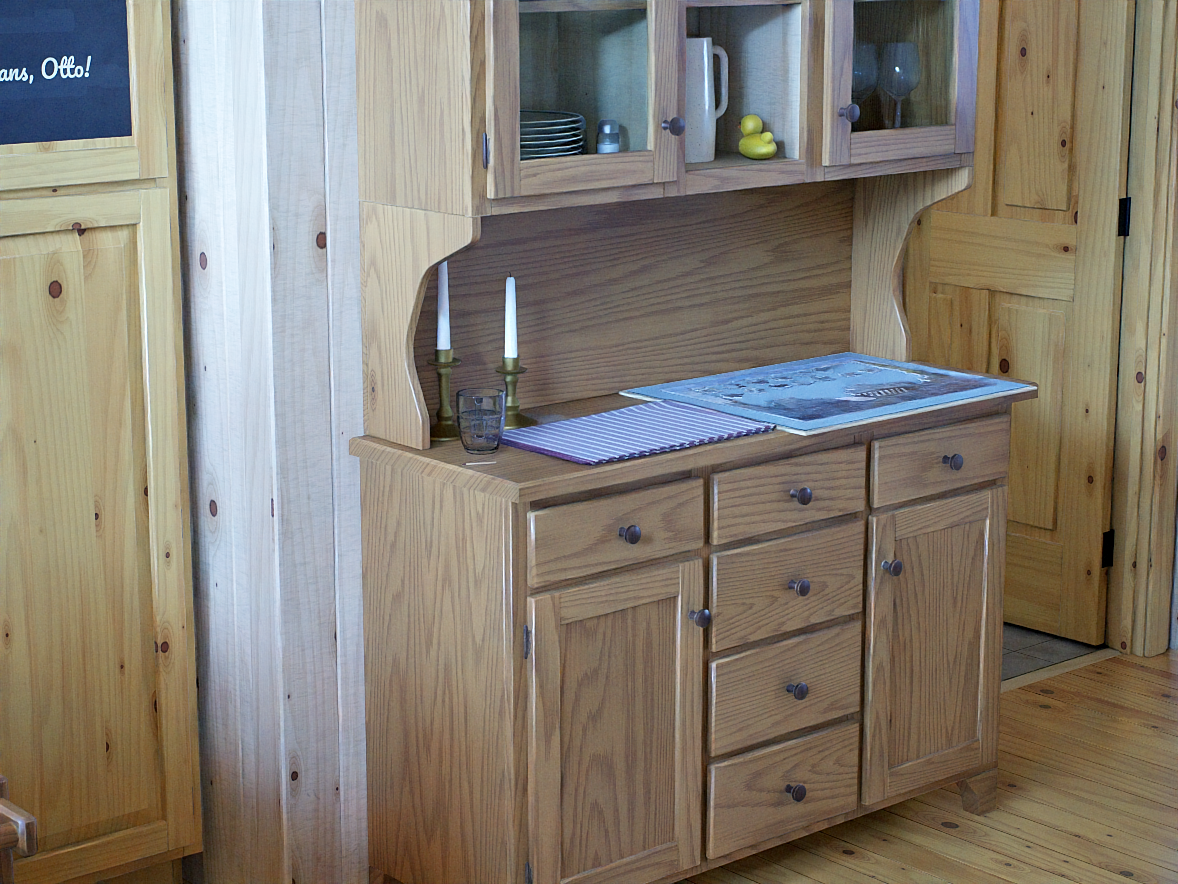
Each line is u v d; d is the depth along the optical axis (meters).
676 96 3.908
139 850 4.094
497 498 3.730
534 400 4.227
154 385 3.960
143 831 4.093
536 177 3.740
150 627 4.051
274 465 3.905
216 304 3.967
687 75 4.078
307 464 3.947
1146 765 4.917
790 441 4.037
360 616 4.073
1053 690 5.396
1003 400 4.399
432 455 3.851
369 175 3.886
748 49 4.253
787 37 4.176
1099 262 5.513
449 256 3.761
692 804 4.061
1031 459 5.750
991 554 4.490
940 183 4.508
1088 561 5.664
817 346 4.689
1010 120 5.646
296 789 4.044
